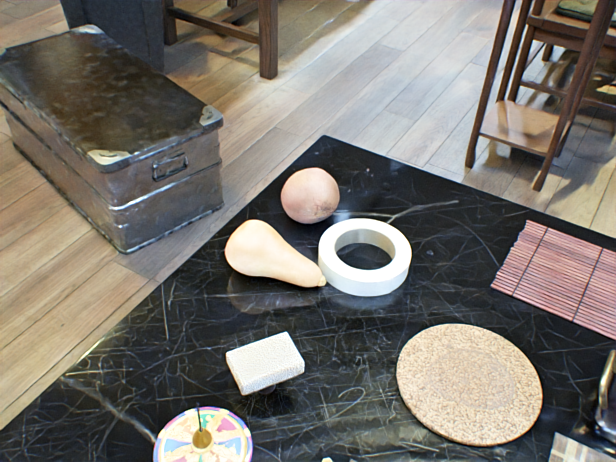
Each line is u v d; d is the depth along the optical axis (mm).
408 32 3266
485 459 621
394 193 922
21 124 2178
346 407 657
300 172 831
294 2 3482
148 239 2025
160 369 682
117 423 633
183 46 3047
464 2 3578
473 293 783
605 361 715
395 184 938
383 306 761
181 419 546
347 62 3001
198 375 678
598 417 642
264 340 649
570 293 787
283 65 2953
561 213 2241
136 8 2609
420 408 651
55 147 2032
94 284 1902
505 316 757
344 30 3253
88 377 671
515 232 870
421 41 3197
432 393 664
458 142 2544
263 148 2456
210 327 726
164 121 1927
